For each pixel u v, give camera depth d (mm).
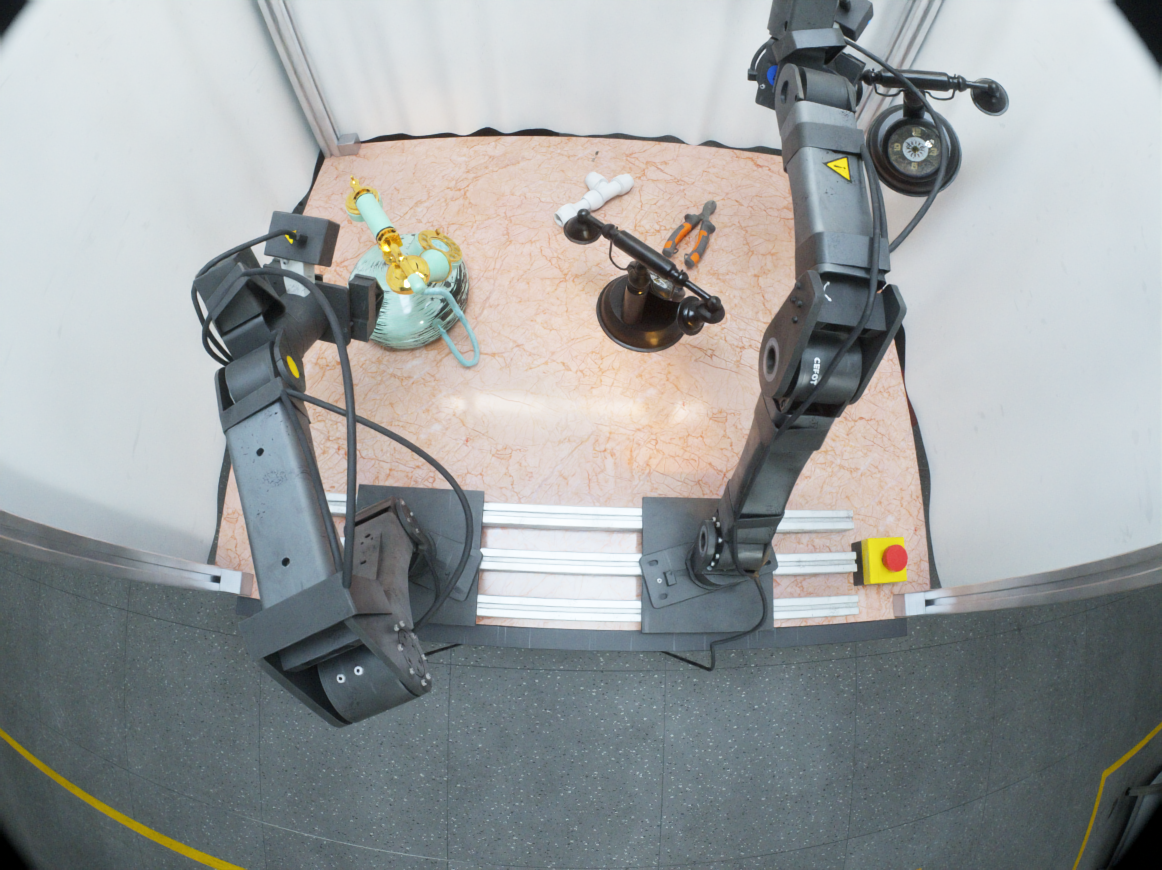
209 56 579
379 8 718
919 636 1430
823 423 433
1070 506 460
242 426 359
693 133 992
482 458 793
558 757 1330
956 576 688
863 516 768
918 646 1419
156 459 612
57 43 259
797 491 781
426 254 725
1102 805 1081
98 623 1381
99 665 1330
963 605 596
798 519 741
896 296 339
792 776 1301
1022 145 485
